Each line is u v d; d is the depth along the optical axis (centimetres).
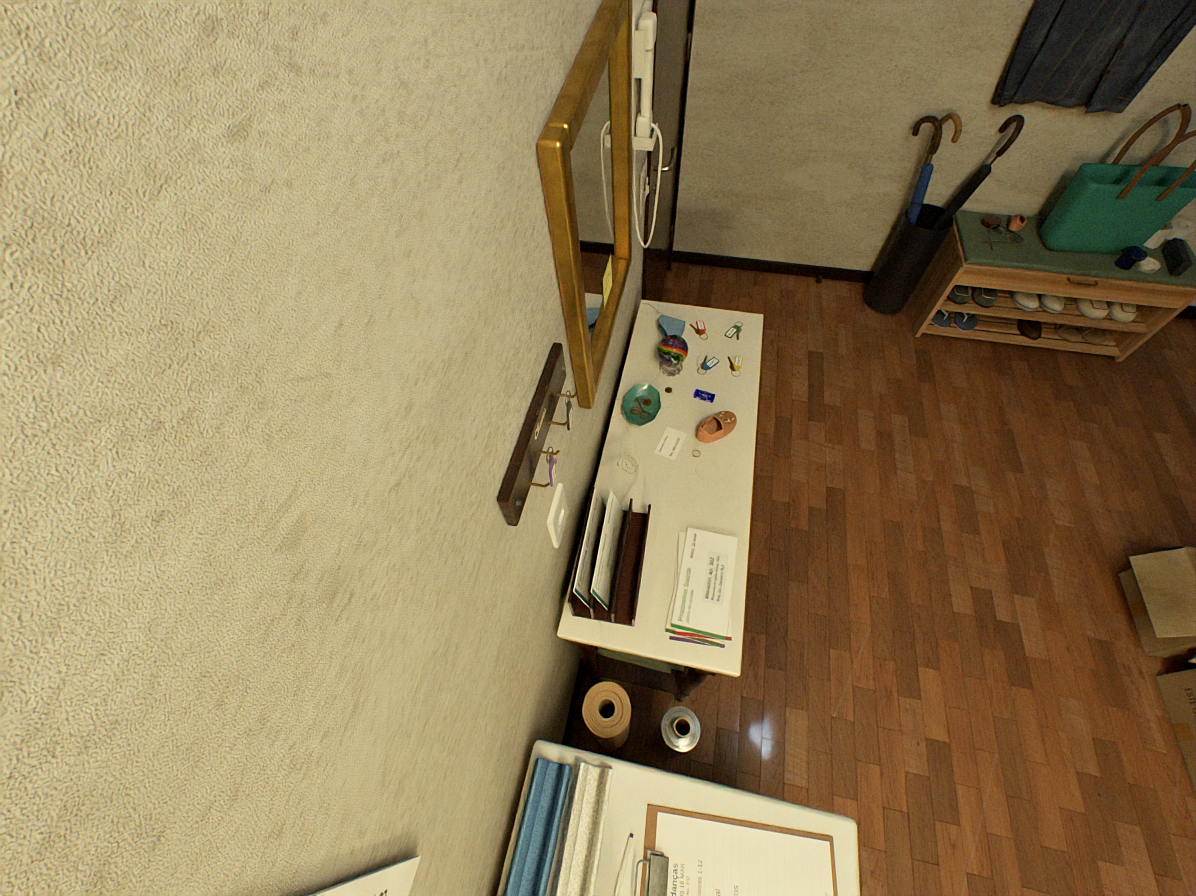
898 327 256.1
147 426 19.9
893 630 178.5
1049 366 239.7
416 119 33.8
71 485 17.7
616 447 128.5
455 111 38.5
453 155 39.2
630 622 104.6
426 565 45.8
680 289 276.1
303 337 27.1
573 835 87.0
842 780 155.6
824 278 276.7
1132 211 195.2
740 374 140.1
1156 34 169.5
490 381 53.8
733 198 252.2
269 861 31.1
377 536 37.2
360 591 36.2
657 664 159.0
